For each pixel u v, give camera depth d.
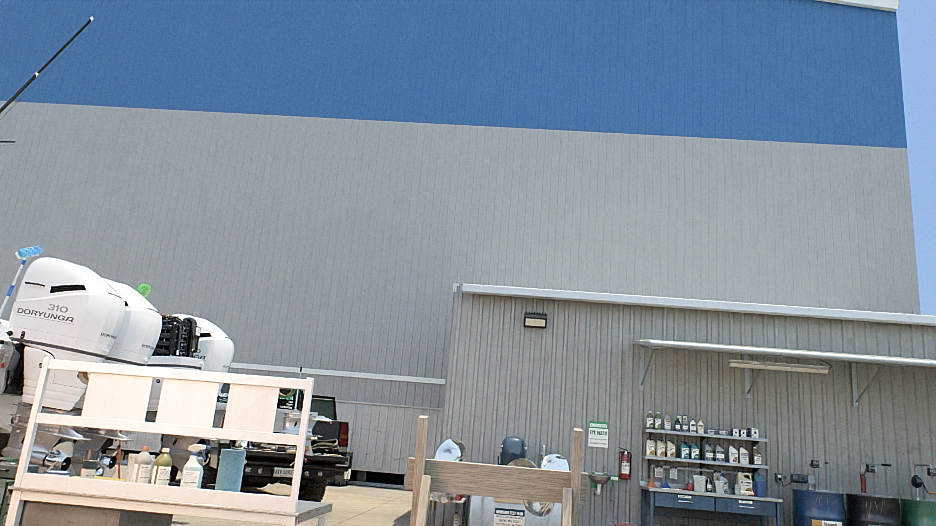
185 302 20.114
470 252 20.055
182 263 20.421
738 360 8.874
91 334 6.162
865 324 9.557
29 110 21.986
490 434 9.460
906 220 19.624
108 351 6.300
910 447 9.121
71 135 21.681
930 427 9.179
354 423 18.973
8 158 21.592
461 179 20.639
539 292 9.657
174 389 3.610
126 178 21.212
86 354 6.148
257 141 21.302
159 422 3.570
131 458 3.720
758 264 19.522
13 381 6.174
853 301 19.133
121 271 20.456
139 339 6.899
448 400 9.604
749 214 19.904
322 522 3.982
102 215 20.942
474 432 9.477
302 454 3.467
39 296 6.181
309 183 20.857
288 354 19.561
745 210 19.952
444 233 20.242
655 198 20.182
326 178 20.873
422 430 3.726
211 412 3.570
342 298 19.903
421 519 3.562
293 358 19.532
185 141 21.428
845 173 20.067
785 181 20.111
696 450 9.053
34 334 6.090
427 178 20.701
